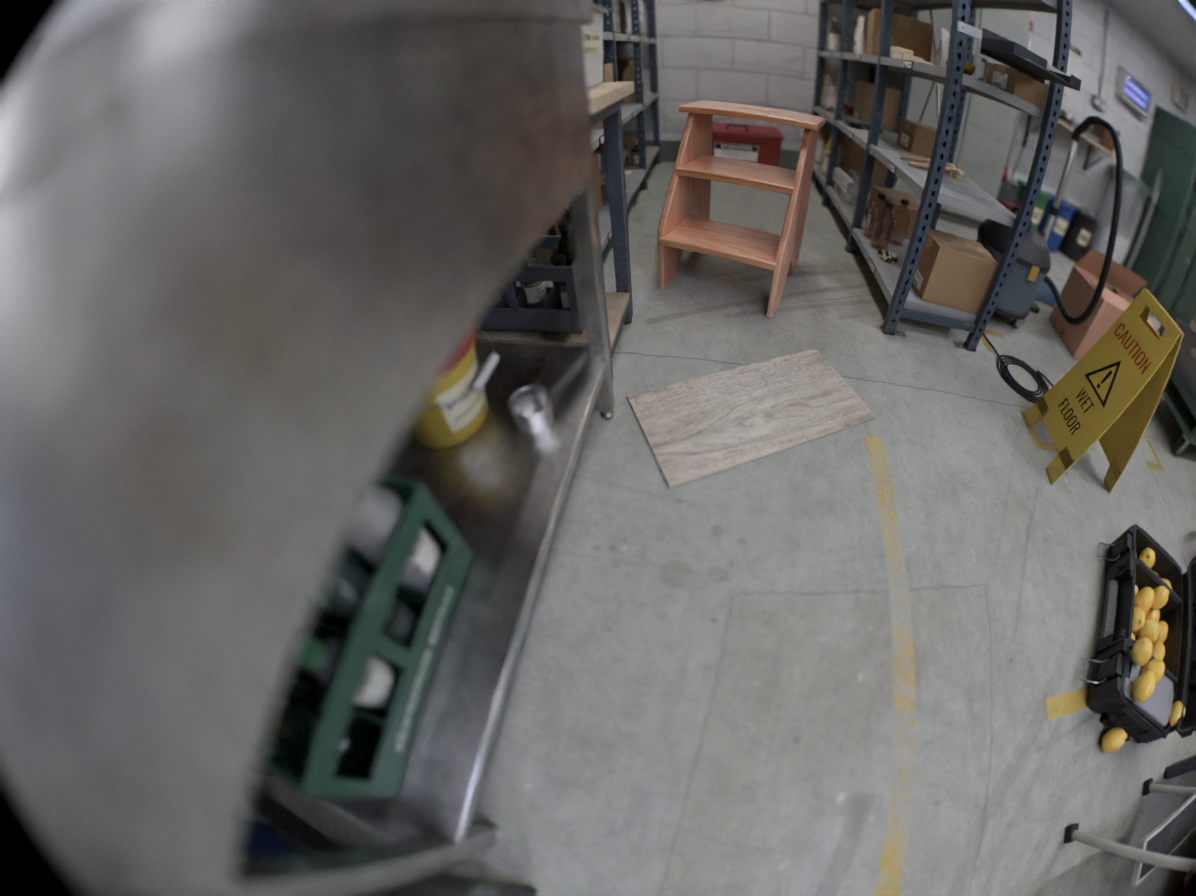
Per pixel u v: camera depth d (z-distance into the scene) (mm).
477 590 612
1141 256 1507
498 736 629
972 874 330
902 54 911
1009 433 981
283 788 502
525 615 599
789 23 1735
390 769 398
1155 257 1344
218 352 132
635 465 999
